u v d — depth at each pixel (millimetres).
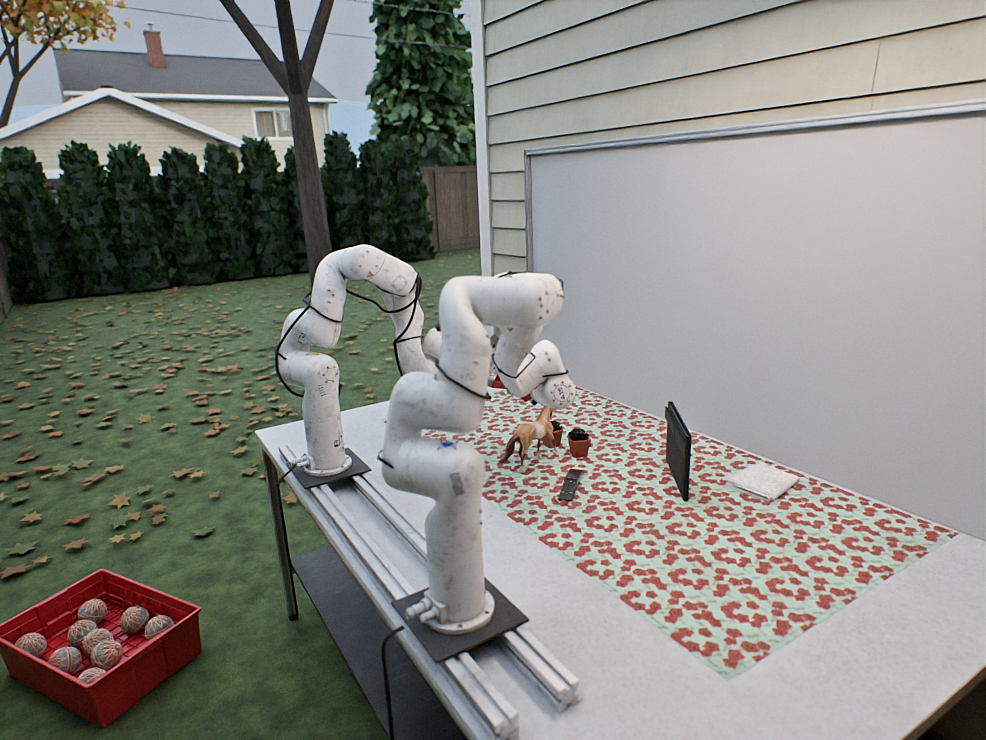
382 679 1690
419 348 1690
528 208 2447
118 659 2021
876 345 1435
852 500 1500
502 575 1276
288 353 1642
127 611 2176
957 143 1232
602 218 2125
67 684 1872
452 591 1042
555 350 1387
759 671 1003
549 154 2301
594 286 2224
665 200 1880
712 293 1797
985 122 1188
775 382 1676
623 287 2101
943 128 1247
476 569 1050
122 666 1874
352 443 1966
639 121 1968
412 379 1040
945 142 1249
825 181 1465
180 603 2151
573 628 1117
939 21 1267
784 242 1580
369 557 1287
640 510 1498
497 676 1017
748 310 1706
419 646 1090
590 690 981
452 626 1052
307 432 1639
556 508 1524
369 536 1364
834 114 1477
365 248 1561
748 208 1649
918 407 1383
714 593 1192
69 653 1991
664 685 984
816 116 1513
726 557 1301
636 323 2080
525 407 2207
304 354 1616
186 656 2091
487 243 2823
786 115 1576
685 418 1973
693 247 1824
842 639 1063
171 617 2179
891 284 1383
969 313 1268
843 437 1543
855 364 1484
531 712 945
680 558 1305
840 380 1522
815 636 1073
